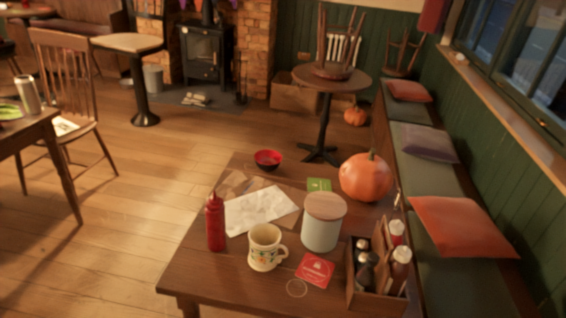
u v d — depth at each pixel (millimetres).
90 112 3120
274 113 3477
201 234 993
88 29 3670
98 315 1499
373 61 3685
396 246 837
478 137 1904
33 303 1518
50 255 1744
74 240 1842
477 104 1990
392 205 1194
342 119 3508
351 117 3319
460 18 2791
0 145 1321
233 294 834
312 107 3508
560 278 1125
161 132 2929
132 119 3005
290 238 1013
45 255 1742
